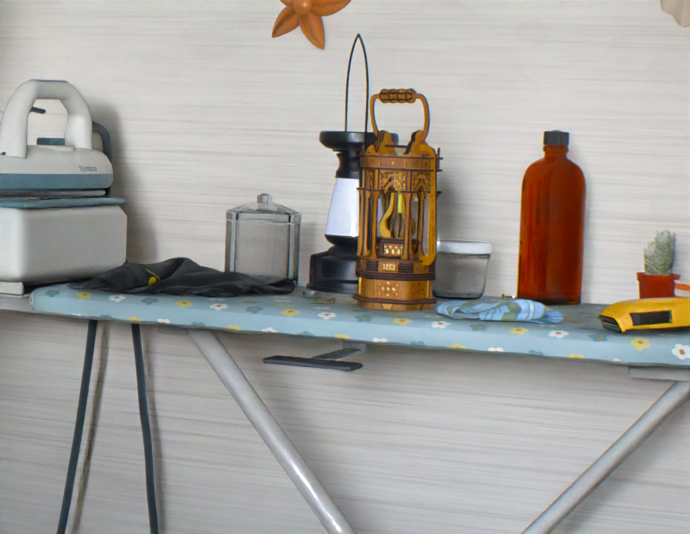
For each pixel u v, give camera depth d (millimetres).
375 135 2162
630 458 2358
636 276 2349
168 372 2709
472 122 2461
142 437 2734
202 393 2682
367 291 2117
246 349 2644
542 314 1997
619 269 2361
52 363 2810
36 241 2348
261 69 2620
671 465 2329
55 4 2791
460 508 2482
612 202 2364
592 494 2386
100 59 2754
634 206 2349
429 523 2506
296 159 2596
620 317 1899
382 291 2109
